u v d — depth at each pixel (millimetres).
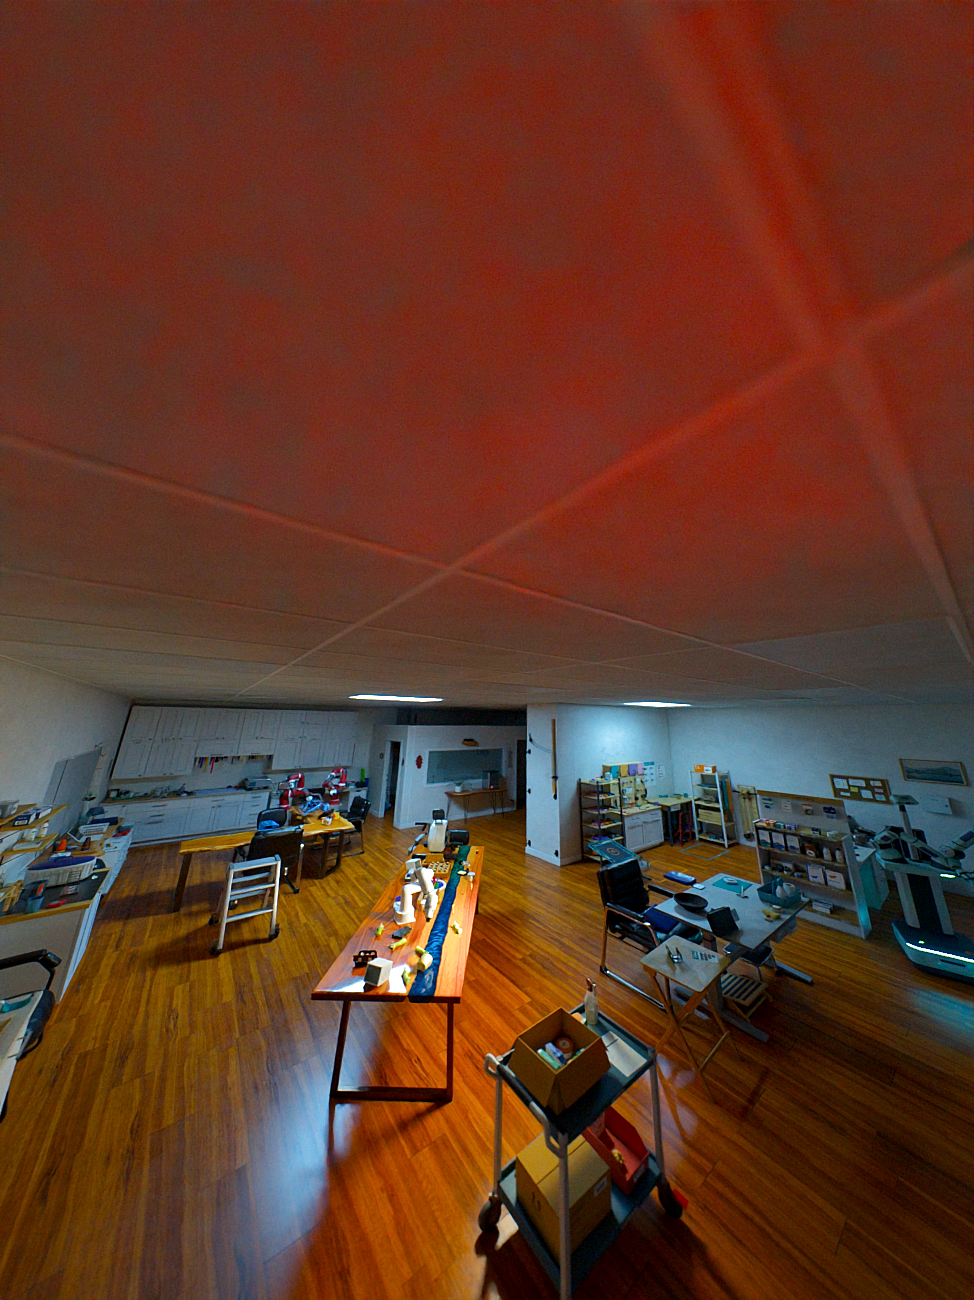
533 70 180
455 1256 1435
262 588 917
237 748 7081
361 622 1215
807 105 192
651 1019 2596
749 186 217
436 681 3038
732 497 526
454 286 270
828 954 3358
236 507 553
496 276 264
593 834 5710
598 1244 1381
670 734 7762
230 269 262
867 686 3016
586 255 251
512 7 164
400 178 217
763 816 4642
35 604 1072
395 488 507
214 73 182
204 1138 1827
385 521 591
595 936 3596
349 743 8326
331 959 3202
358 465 462
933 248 249
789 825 4239
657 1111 1664
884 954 3369
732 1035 2471
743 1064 2261
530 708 6443
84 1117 1916
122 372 341
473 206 228
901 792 5125
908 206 229
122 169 215
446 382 347
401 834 6732
